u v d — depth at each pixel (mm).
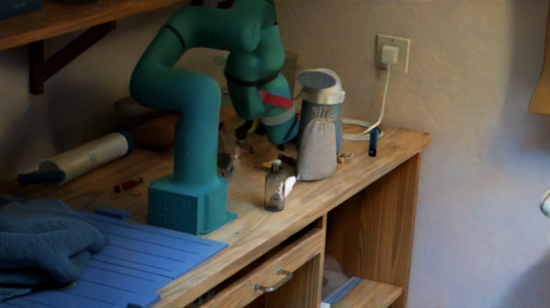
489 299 3362
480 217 3293
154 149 2887
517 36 3105
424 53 3191
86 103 2822
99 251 2274
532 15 3076
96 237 2208
